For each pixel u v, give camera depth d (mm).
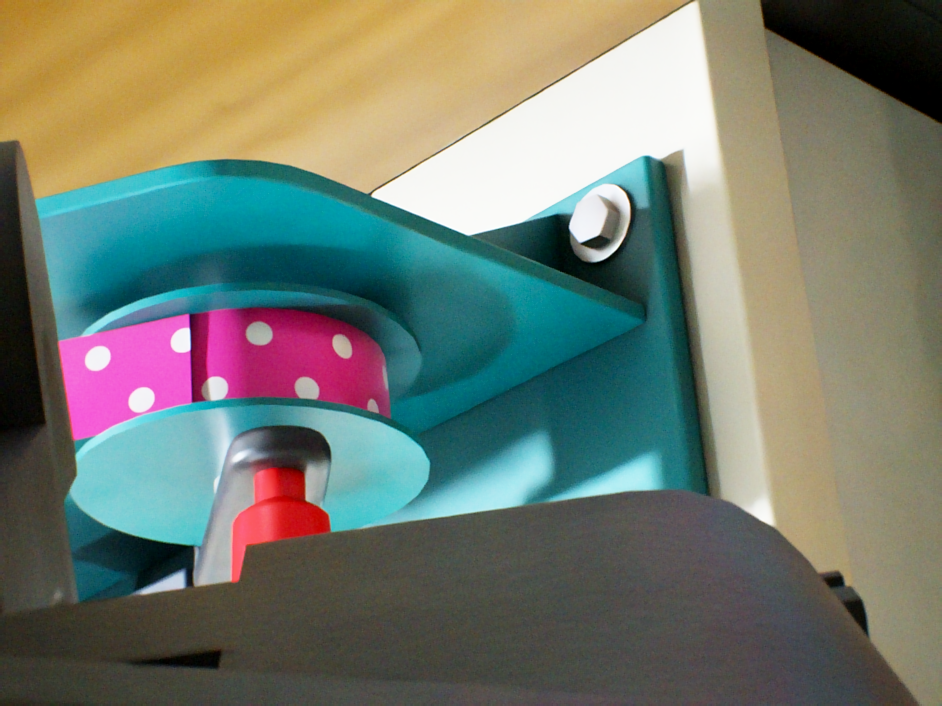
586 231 573
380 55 597
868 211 633
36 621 55
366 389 516
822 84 641
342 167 645
